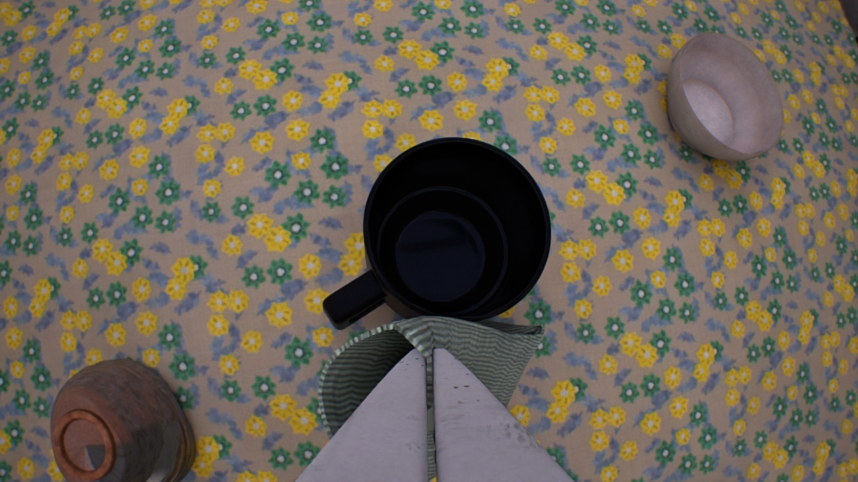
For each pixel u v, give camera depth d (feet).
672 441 1.066
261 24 1.163
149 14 1.142
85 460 0.749
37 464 0.901
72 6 1.126
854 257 1.227
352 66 1.163
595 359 1.087
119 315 0.996
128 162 1.063
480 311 0.821
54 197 1.026
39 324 0.966
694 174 1.205
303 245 1.070
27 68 1.079
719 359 1.117
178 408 0.931
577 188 1.160
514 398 1.053
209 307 1.024
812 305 1.177
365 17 1.194
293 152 1.108
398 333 0.603
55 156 1.045
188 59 1.127
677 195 1.187
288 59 1.151
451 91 1.175
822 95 1.333
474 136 1.158
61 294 0.986
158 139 1.081
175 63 1.122
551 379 1.068
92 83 1.090
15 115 1.051
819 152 1.282
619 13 1.281
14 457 0.896
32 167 1.032
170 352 0.995
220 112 1.109
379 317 1.058
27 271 0.985
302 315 1.042
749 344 1.133
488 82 1.190
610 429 1.059
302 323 1.039
